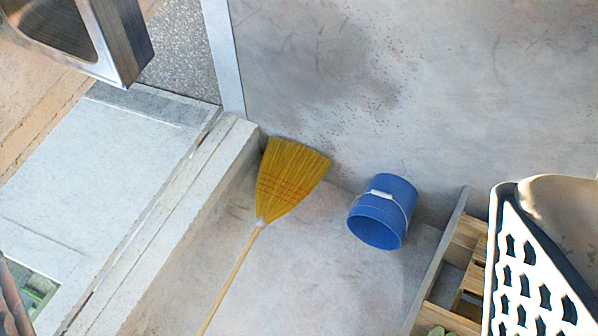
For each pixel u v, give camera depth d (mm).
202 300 2635
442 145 2290
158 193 2609
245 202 2878
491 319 78
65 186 2738
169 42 2642
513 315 69
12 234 2622
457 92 2039
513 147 2113
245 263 2716
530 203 66
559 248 60
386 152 2496
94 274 2416
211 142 2761
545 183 68
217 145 2751
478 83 1963
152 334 2567
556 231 62
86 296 2395
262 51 2377
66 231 2585
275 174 2700
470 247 2470
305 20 2125
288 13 2139
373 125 2399
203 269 2710
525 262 64
